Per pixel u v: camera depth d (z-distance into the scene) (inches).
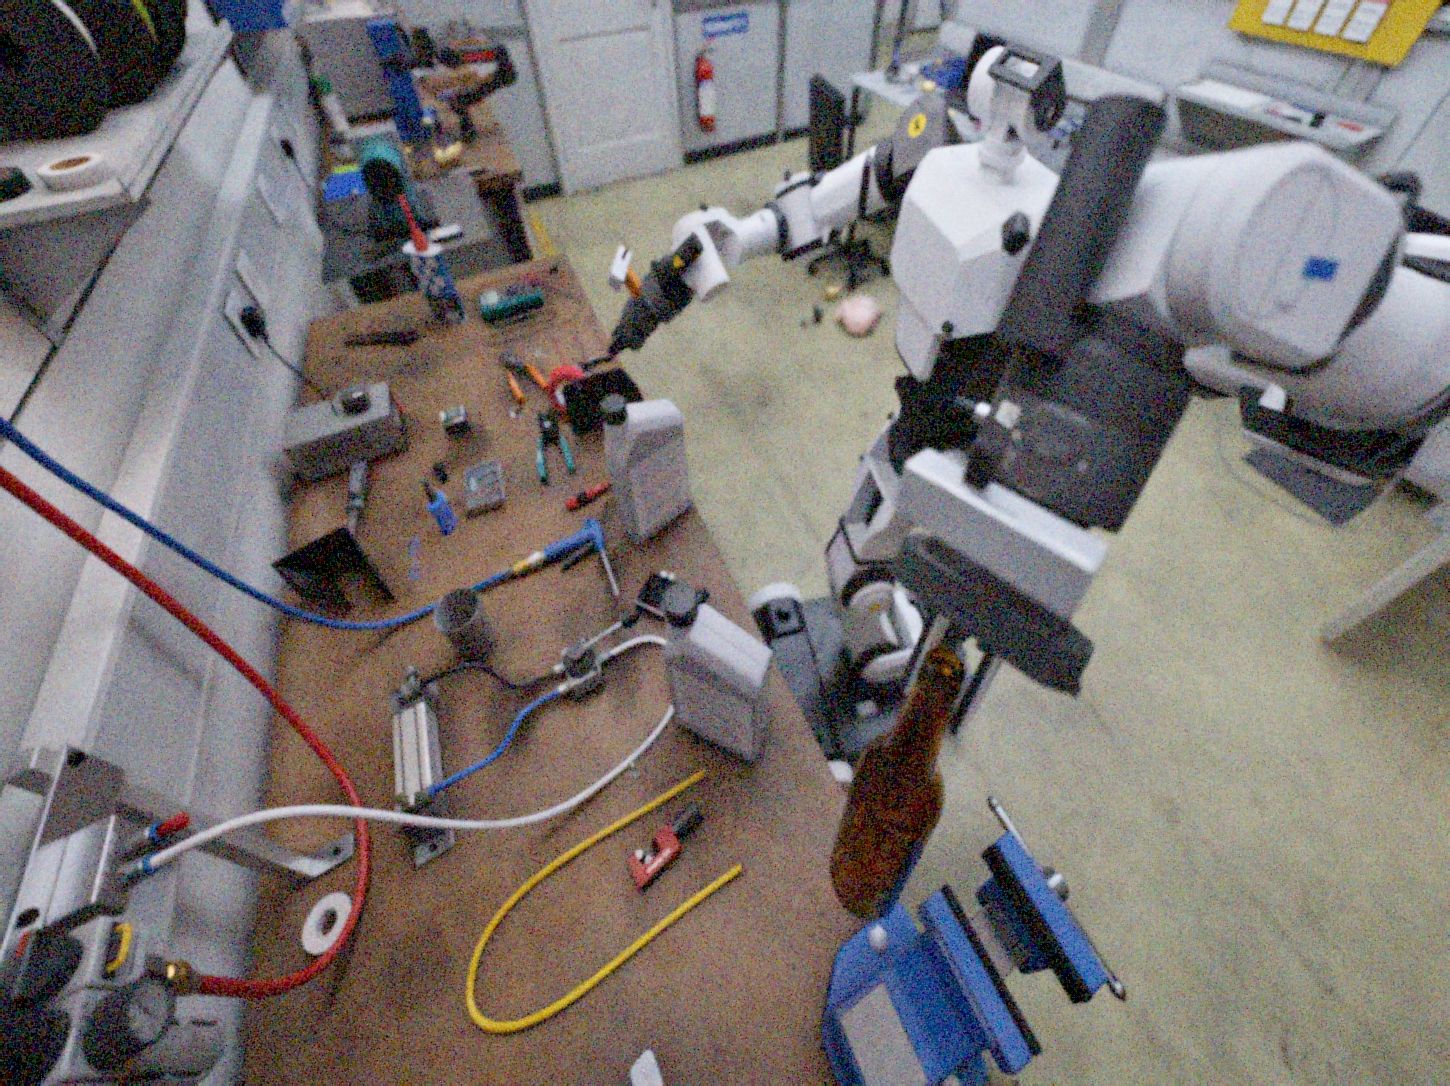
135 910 18.84
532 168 156.95
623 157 166.61
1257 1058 48.35
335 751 29.98
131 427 28.76
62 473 20.37
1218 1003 50.63
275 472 41.88
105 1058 13.43
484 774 29.16
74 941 14.16
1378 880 56.33
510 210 85.70
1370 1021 49.75
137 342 31.34
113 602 22.27
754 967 24.10
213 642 24.30
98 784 17.51
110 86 28.87
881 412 102.12
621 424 31.60
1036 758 64.06
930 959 20.30
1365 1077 47.55
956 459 37.79
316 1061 22.41
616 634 34.15
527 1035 22.82
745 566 81.19
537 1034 22.83
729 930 24.91
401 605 35.61
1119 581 78.84
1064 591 8.48
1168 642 72.90
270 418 43.85
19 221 21.74
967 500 9.26
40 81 25.42
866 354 113.37
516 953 24.49
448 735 30.45
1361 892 55.72
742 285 131.04
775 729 30.44
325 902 25.27
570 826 27.59
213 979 18.04
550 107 149.28
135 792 18.90
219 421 33.12
